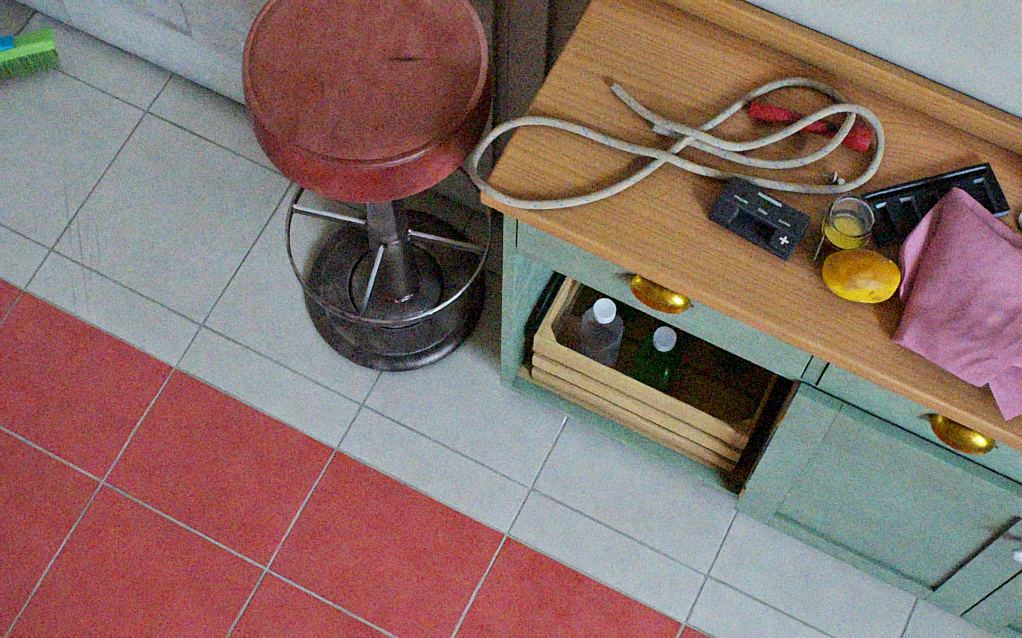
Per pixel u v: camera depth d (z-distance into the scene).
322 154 1.940
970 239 1.762
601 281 1.991
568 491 2.544
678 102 1.895
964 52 1.777
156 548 2.511
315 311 2.659
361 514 2.531
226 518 2.531
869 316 1.776
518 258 2.088
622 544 2.507
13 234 2.749
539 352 2.400
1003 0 1.669
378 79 1.981
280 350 2.652
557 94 1.901
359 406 2.610
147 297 2.697
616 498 2.538
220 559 2.503
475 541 2.511
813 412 1.974
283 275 2.710
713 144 1.847
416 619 2.460
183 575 2.492
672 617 2.458
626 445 2.500
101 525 2.528
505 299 2.211
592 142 1.873
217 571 2.494
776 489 2.281
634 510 2.530
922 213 1.816
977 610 2.307
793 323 1.773
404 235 2.450
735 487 2.450
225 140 2.822
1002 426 1.719
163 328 2.671
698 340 2.541
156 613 2.467
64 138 2.828
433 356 2.623
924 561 2.258
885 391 1.861
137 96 2.864
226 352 2.651
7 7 2.950
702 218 1.829
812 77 1.908
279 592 2.480
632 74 1.912
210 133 2.829
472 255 2.698
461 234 2.721
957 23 1.740
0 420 2.604
